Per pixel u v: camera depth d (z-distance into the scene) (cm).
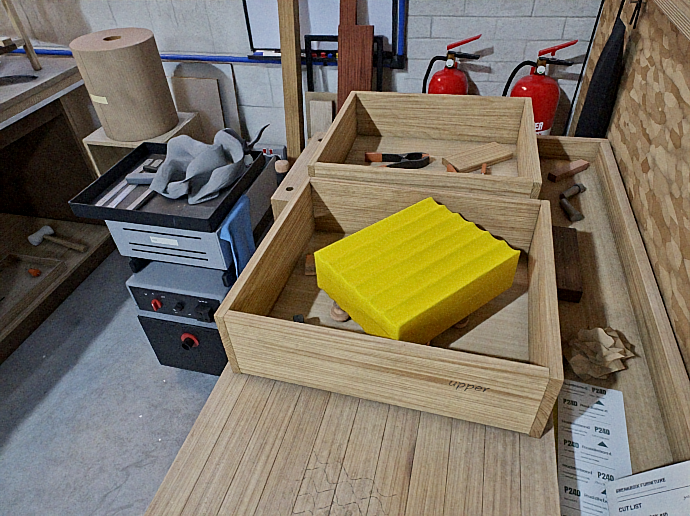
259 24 187.7
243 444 64.4
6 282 215.9
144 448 161.9
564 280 89.3
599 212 110.0
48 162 227.9
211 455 63.5
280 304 82.7
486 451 61.9
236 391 70.9
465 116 120.9
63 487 153.2
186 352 168.6
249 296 72.1
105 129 176.0
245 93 209.8
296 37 178.1
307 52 181.7
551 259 70.3
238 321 64.4
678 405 66.3
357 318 70.6
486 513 56.2
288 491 59.3
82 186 232.6
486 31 169.9
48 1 205.9
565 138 126.0
